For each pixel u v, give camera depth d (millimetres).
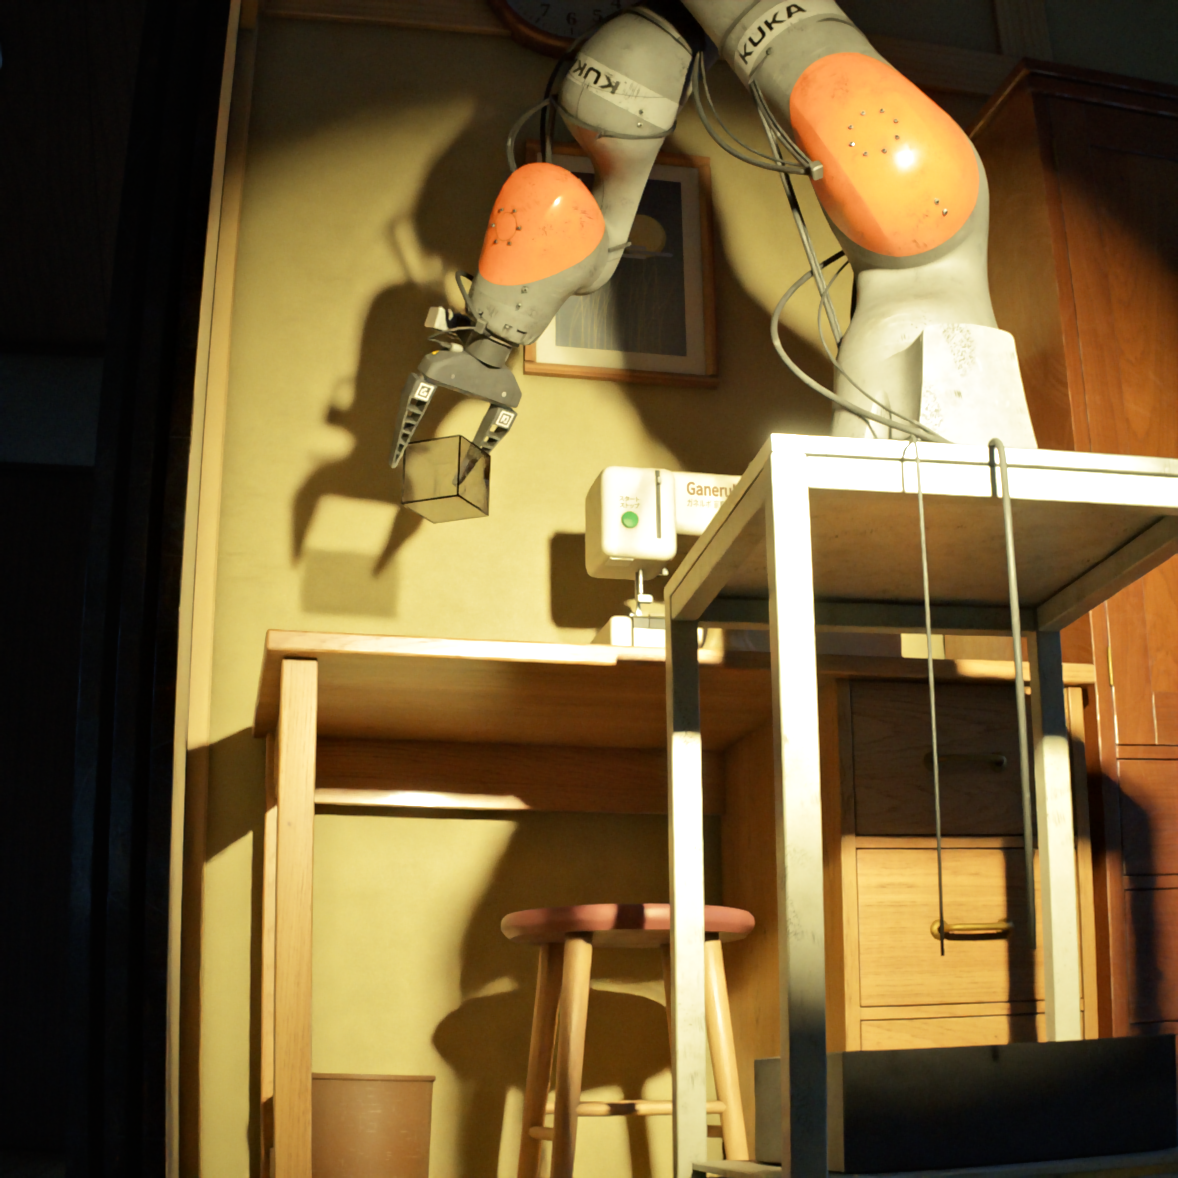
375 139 2736
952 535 1643
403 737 2418
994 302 2553
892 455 1443
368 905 2415
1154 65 3124
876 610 1861
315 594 2519
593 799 2466
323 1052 2346
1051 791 1833
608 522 2276
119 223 1612
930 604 1876
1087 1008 2045
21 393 5125
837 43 1769
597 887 2489
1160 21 3160
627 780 2483
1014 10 3069
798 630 1389
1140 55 3123
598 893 2486
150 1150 1368
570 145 2785
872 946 2014
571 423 2672
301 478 2561
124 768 1468
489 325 2046
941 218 1688
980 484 1449
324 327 2632
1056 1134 1385
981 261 1766
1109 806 2156
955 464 1456
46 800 4820
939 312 1657
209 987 2338
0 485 5033
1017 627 1385
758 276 2809
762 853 2326
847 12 2998
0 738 4838
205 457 2508
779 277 2816
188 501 1707
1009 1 3072
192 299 1574
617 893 2492
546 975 2131
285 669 1969
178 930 2076
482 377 2094
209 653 2434
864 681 2102
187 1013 2293
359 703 2209
